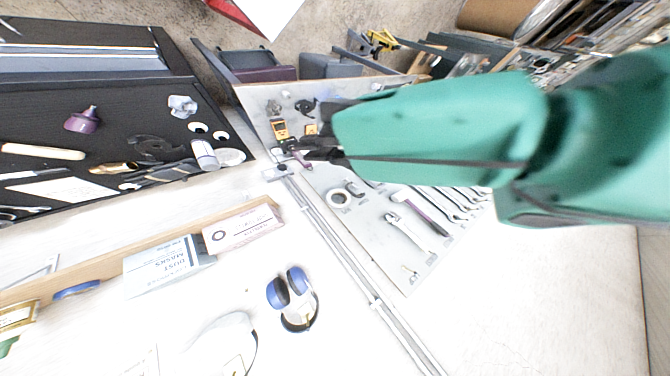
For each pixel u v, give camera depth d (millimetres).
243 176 731
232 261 503
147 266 367
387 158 100
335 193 680
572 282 611
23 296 303
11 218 422
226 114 1048
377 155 107
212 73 921
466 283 556
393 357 411
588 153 53
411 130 78
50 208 465
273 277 490
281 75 807
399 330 448
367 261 559
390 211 679
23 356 337
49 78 278
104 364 344
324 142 135
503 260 632
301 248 557
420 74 1498
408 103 71
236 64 886
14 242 460
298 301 460
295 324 427
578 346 480
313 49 1085
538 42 2735
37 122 309
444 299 514
